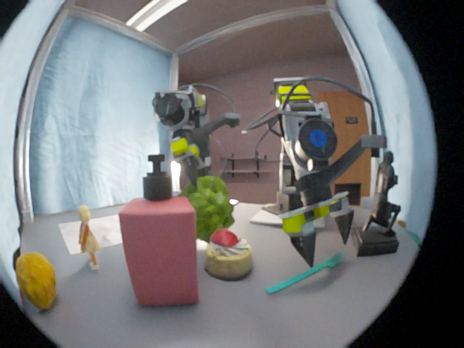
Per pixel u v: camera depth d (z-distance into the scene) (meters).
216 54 2.694
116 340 0.081
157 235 0.155
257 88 2.995
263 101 2.941
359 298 0.087
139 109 0.797
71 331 0.064
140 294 0.148
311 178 0.232
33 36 0.169
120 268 0.228
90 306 0.121
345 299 0.102
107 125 0.649
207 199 0.320
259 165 3.013
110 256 0.261
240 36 2.149
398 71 0.149
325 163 0.176
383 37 0.147
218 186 0.345
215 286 0.198
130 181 0.755
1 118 0.144
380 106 0.341
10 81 0.147
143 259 0.152
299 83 0.206
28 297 0.058
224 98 3.409
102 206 0.615
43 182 0.416
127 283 0.191
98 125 0.609
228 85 3.352
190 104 0.386
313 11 0.435
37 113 0.397
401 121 0.209
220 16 1.725
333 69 2.111
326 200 0.213
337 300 0.108
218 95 3.489
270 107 2.870
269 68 2.828
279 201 0.495
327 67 2.174
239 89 3.210
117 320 0.113
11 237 0.150
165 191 0.182
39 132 0.406
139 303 0.147
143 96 0.812
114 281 0.189
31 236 0.235
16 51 0.114
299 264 0.220
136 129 0.786
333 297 0.117
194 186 0.339
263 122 0.277
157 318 0.130
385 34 0.129
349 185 1.924
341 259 0.186
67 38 0.431
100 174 0.617
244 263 0.217
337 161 0.195
